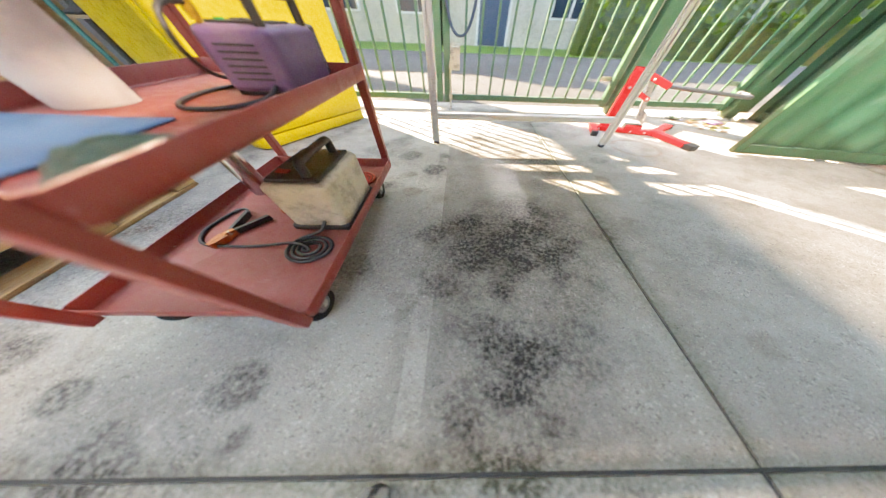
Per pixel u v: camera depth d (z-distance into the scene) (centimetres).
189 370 48.6
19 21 30.1
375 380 48.4
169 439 40.7
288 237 61.4
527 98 197.6
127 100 40.0
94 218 17.4
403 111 192.0
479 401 46.3
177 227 58.0
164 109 39.2
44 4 142.2
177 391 45.9
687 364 52.8
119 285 48.3
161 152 21.0
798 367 53.1
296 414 43.8
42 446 39.5
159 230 79.1
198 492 36.3
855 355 55.5
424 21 93.5
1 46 30.2
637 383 49.6
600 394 47.9
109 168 17.9
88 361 49.2
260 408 44.3
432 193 101.8
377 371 49.6
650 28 158.7
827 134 130.4
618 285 68.4
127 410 43.4
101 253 18.1
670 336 57.5
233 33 38.1
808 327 60.5
